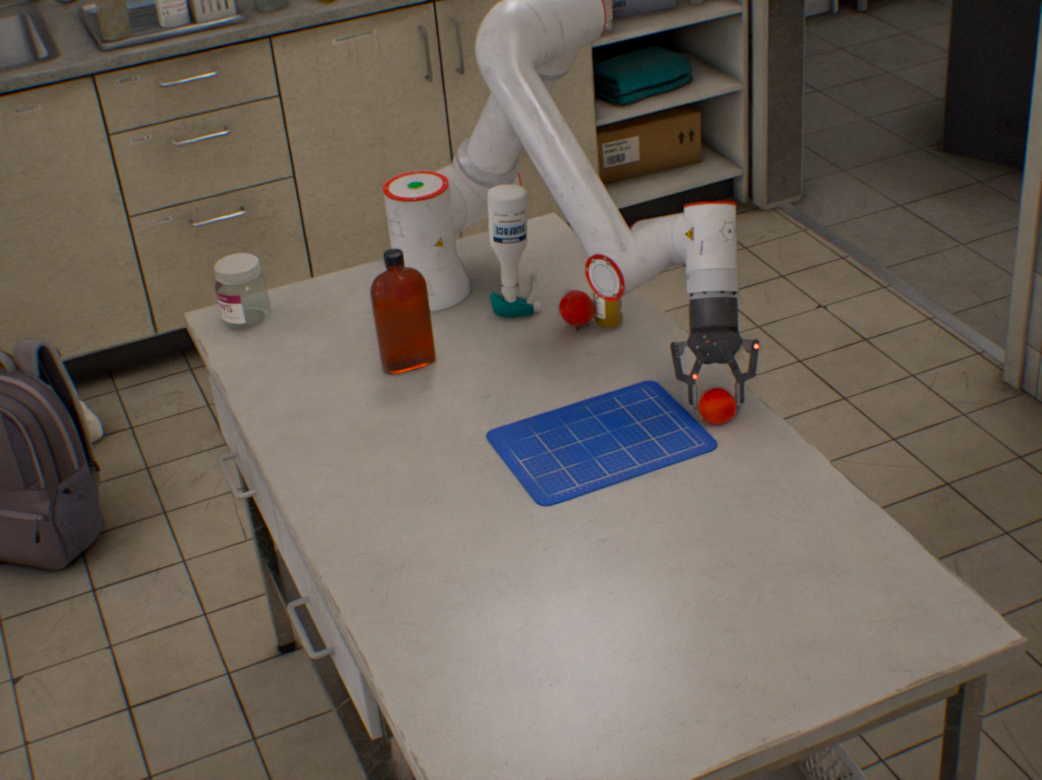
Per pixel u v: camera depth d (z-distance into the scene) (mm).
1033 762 2701
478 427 2330
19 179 3701
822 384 3796
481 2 3995
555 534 2089
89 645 3169
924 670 1811
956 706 1921
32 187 3723
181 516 3532
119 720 2972
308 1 3881
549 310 2622
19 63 4035
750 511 2099
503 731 1780
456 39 4014
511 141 2555
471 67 4071
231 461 3710
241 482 2879
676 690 1815
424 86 4039
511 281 2564
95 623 3228
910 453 3519
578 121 4289
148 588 3315
